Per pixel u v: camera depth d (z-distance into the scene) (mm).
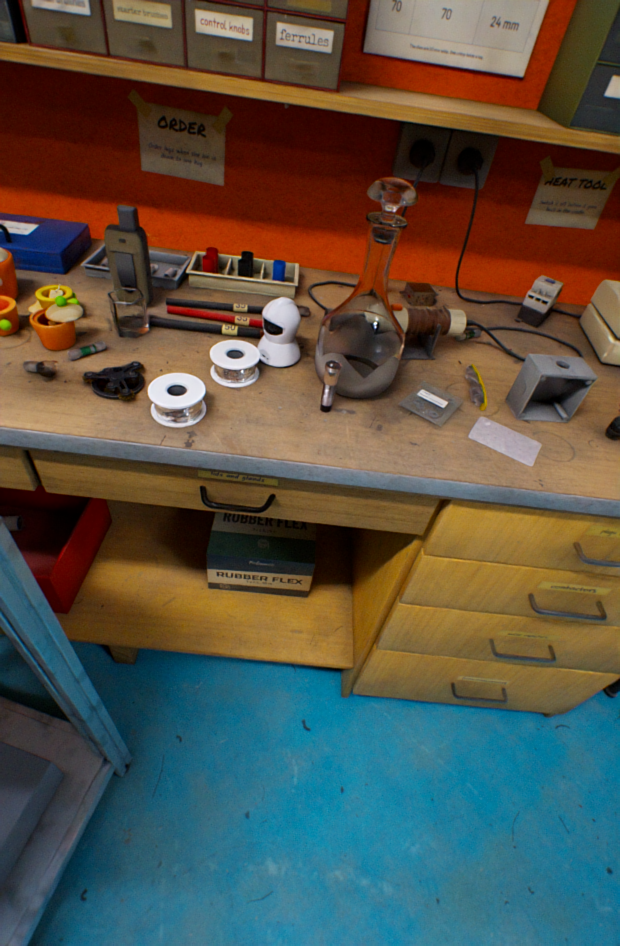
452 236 967
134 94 829
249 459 591
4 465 652
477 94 805
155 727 1138
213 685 1220
